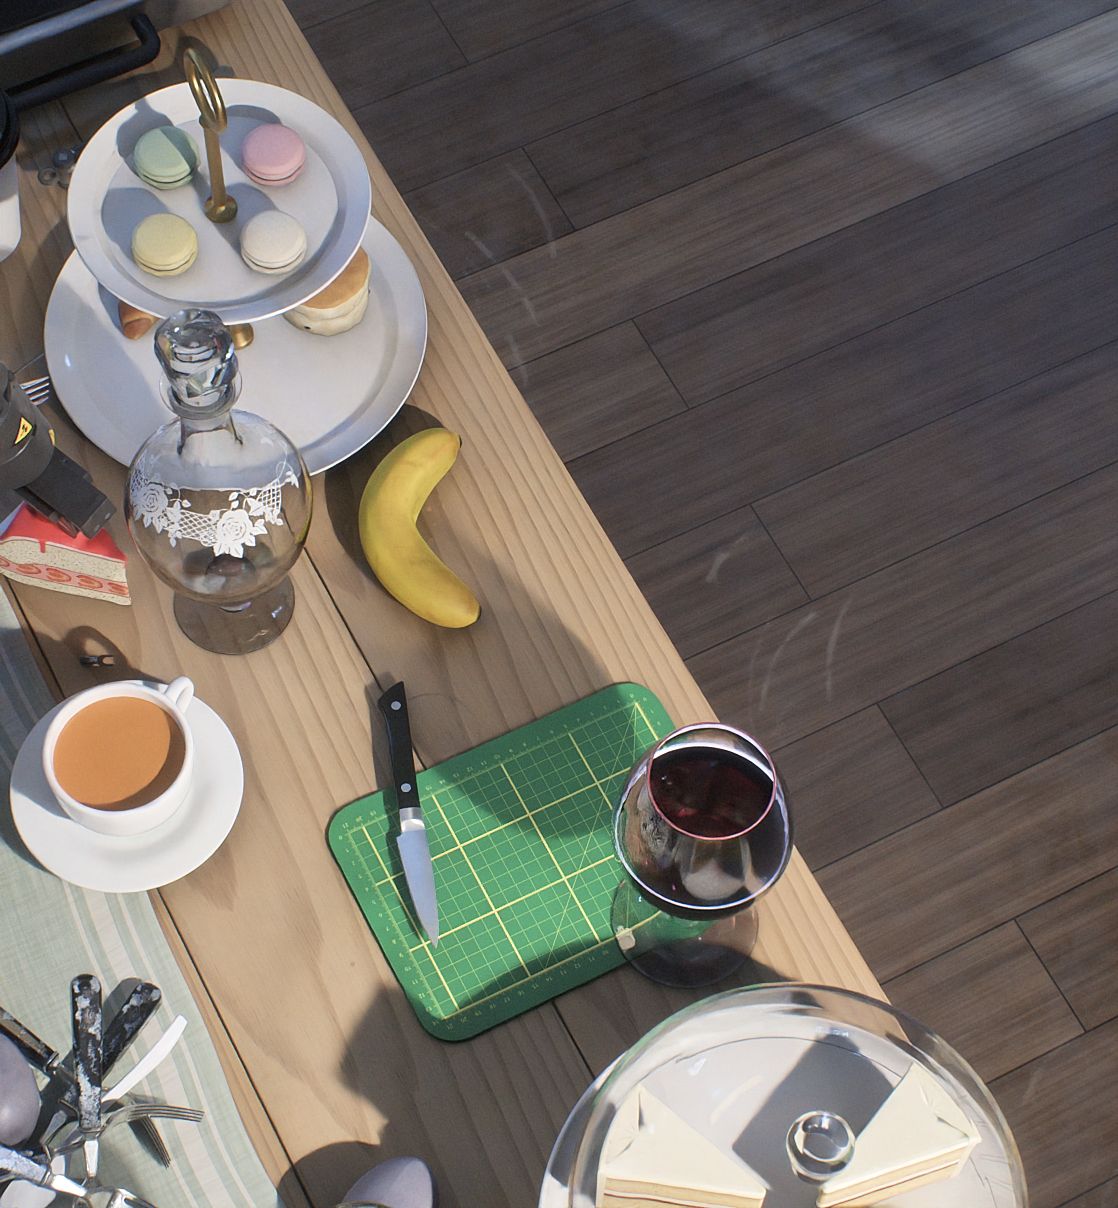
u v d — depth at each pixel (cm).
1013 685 269.3
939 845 261.1
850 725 266.9
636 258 292.3
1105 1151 247.4
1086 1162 246.8
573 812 179.7
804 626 271.9
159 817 173.4
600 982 174.6
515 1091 171.1
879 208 296.1
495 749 181.7
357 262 194.5
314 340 196.4
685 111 301.7
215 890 176.9
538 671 184.9
